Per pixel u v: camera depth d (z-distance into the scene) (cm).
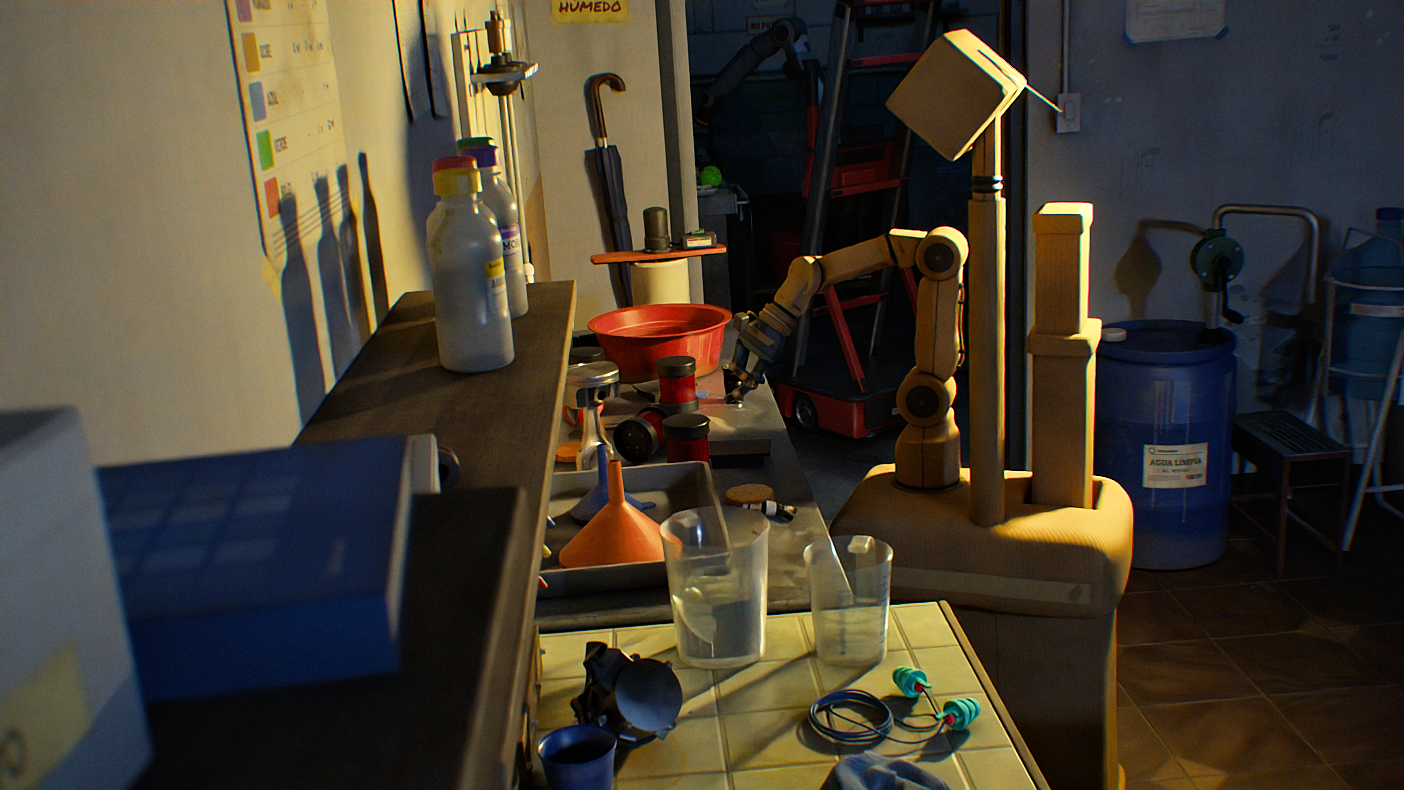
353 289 115.6
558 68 366.6
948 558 209.4
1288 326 400.6
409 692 24.8
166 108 71.9
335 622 25.1
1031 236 388.0
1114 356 363.0
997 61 193.1
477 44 217.1
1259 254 393.8
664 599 165.4
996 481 205.3
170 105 72.6
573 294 134.1
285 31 98.2
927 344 216.4
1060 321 205.9
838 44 453.9
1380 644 326.1
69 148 59.0
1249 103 381.2
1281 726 293.8
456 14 205.2
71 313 57.9
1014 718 219.1
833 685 144.5
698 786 127.5
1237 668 319.6
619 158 369.6
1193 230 390.5
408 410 97.7
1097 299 394.5
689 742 135.1
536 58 365.5
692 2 666.1
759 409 239.0
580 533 176.5
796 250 655.3
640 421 213.0
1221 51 376.6
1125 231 389.3
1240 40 376.1
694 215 397.0
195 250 74.9
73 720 20.2
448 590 29.0
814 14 671.3
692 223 397.6
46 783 19.7
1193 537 369.0
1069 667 215.5
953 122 185.0
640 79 368.8
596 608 164.1
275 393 88.8
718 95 516.8
